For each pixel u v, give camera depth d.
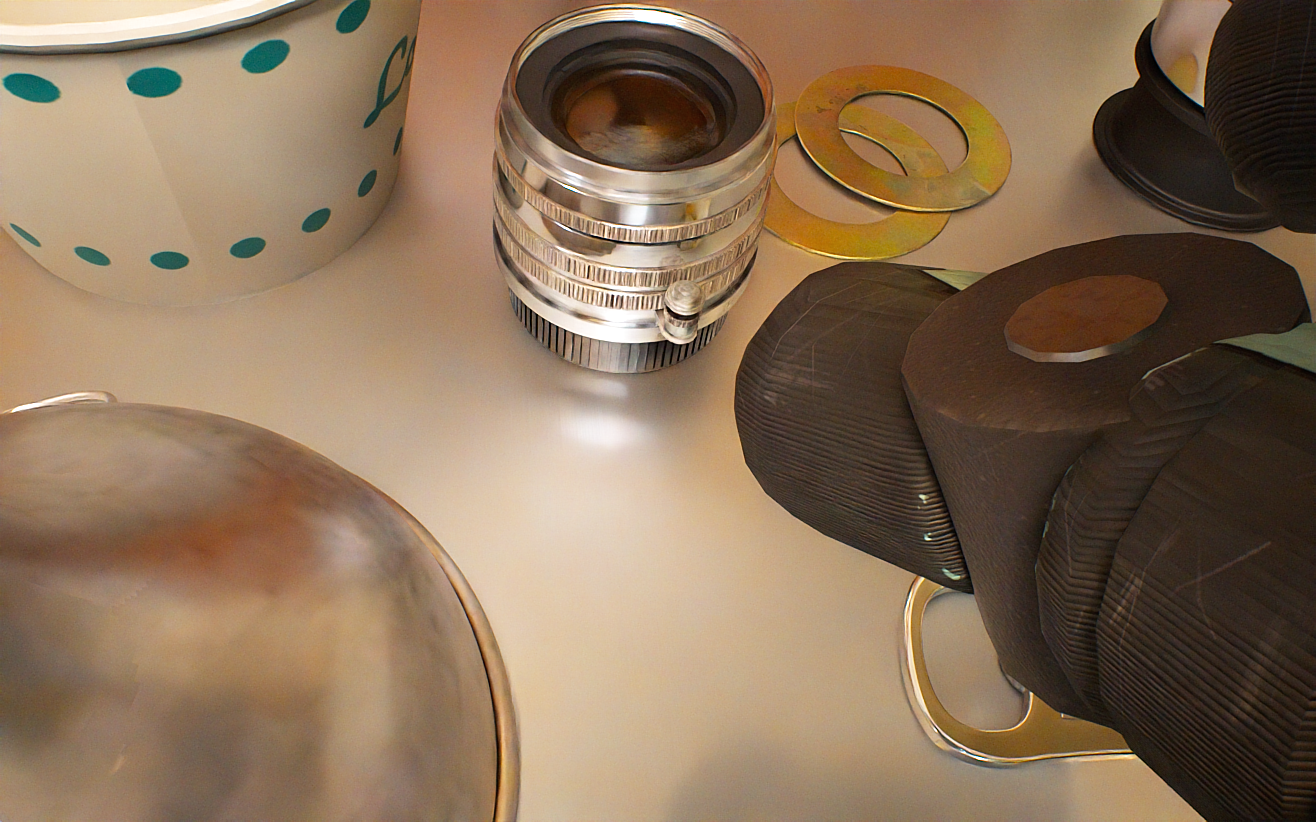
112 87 0.142
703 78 0.178
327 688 0.119
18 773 0.096
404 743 0.123
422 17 0.251
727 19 0.263
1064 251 0.077
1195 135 0.226
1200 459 0.052
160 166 0.157
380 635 0.127
